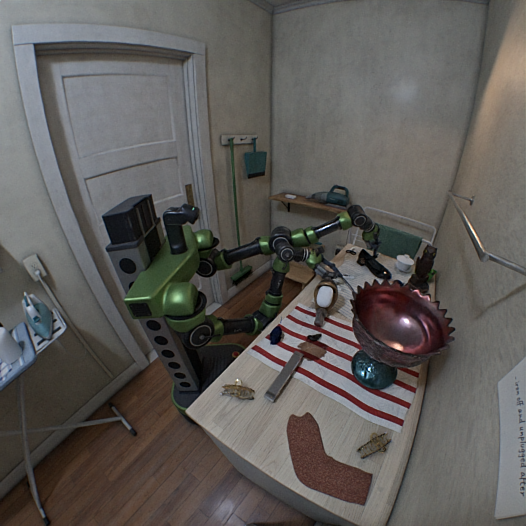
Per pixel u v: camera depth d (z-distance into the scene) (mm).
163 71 858
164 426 1250
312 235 916
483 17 477
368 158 1492
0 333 485
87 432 1125
